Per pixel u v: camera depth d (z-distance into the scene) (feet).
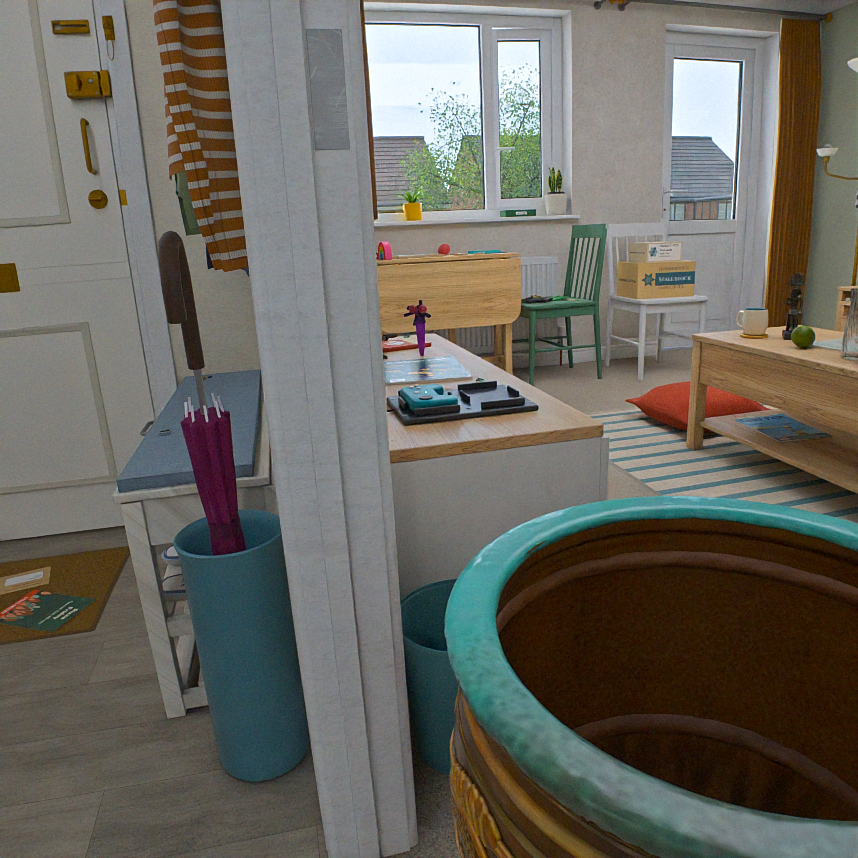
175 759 3.473
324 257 2.090
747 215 14.287
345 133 2.000
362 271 2.131
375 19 11.417
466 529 3.683
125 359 6.108
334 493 2.276
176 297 2.181
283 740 3.286
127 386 6.178
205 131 2.594
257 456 3.882
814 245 14.141
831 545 2.175
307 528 2.329
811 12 12.874
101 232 5.760
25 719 3.799
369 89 10.973
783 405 6.406
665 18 12.229
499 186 13.015
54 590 5.320
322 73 1.936
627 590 2.614
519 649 2.443
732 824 1.100
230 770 3.312
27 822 3.060
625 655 2.705
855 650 2.253
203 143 2.584
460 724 1.785
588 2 11.808
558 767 1.258
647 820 1.125
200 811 3.129
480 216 12.860
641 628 2.682
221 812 3.121
